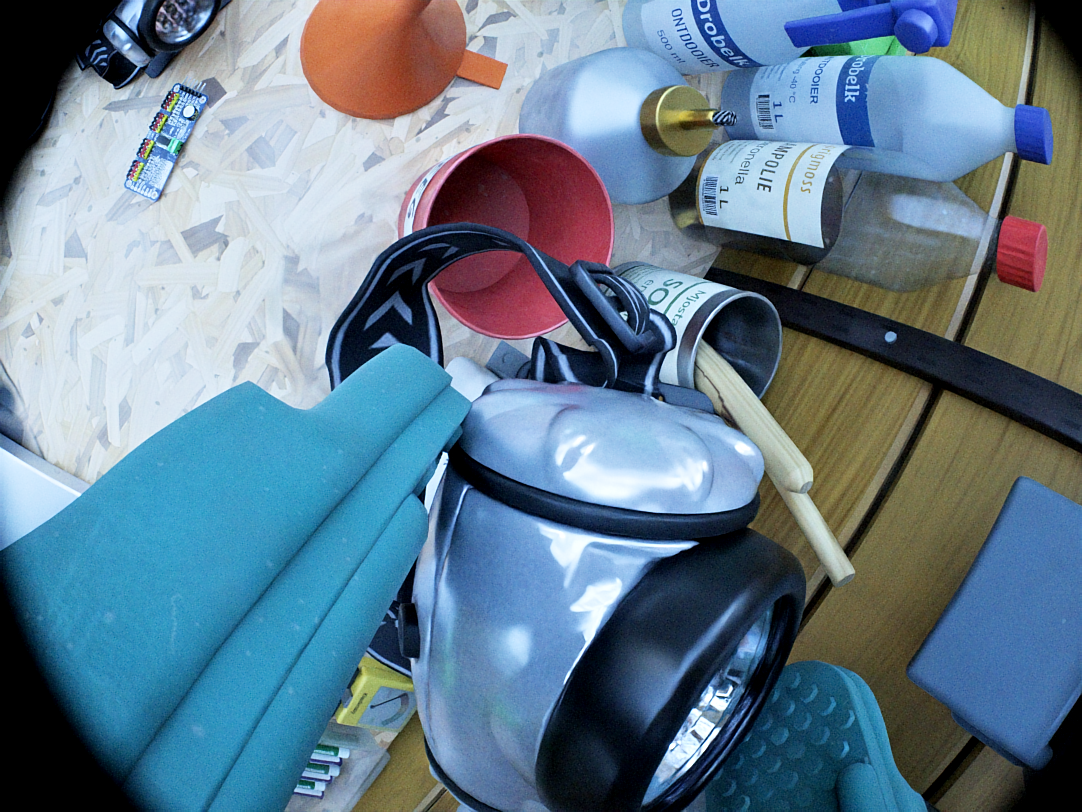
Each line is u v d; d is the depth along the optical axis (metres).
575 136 0.255
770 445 0.242
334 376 0.108
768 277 0.382
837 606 0.248
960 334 0.263
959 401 0.243
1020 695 0.092
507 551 0.052
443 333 0.326
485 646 0.052
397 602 0.113
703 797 0.235
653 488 0.051
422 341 0.110
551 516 0.050
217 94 0.206
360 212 0.275
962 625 0.117
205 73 0.197
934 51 0.334
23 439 0.193
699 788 0.060
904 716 0.191
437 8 0.218
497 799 0.056
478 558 0.053
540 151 0.249
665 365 0.304
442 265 0.109
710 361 0.288
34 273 0.175
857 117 0.266
